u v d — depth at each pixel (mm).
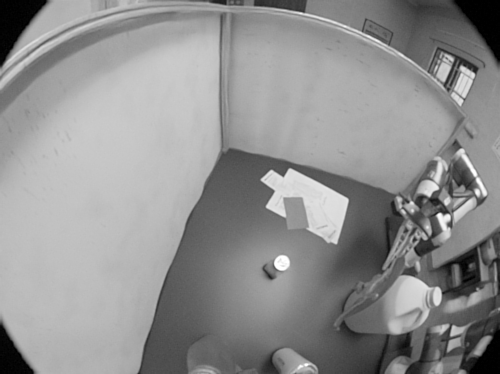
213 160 674
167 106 289
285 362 254
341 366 305
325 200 645
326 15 1762
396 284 273
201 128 487
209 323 386
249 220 576
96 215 183
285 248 531
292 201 629
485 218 487
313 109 524
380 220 612
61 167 112
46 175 92
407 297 224
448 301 862
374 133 520
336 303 432
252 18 319
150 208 327
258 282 466
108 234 213
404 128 446
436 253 1095
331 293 452
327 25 275
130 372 210
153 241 356
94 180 169
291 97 514
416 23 923
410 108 377
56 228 112
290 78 460
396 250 245
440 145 406
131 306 273
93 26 59
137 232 291
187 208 542
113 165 201
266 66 444
